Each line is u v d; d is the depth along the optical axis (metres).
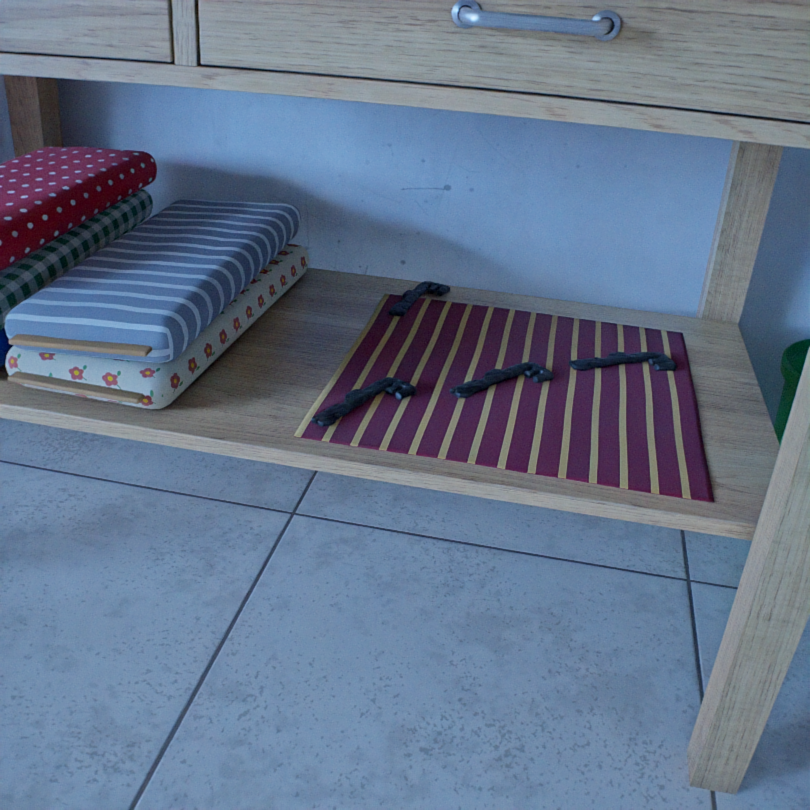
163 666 1.001
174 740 0.910
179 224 1.155
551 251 1.340
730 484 0.856
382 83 0.629
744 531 0.801
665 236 1.293
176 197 1.427
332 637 1.060
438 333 1.138
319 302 1.212
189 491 1.313
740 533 0.803
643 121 0.604
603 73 0.595
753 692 0.816
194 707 0.951
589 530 1.282
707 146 1.221
